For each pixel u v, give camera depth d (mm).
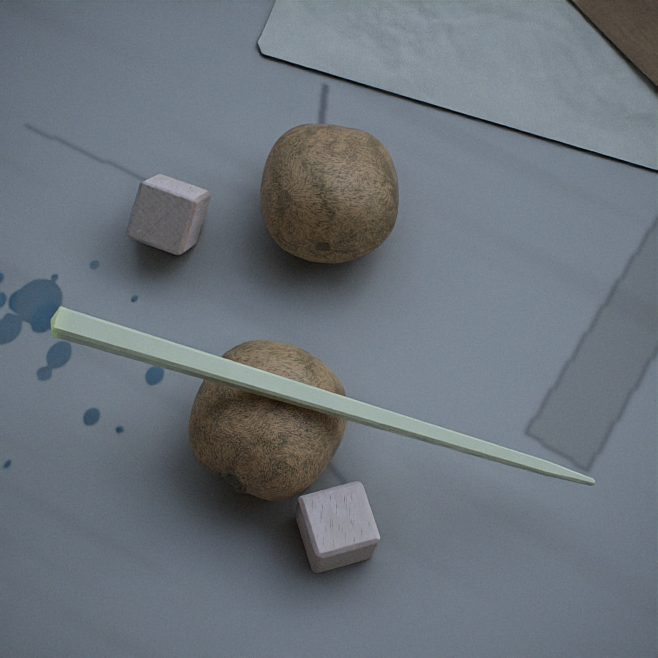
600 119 479
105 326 367
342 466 416
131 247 444
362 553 392
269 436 379
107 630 389
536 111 479
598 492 419
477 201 462
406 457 419
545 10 500
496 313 444
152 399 421
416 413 426
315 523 386
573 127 477
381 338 437
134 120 466
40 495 405
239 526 405
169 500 407
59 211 448
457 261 451
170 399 422
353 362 432
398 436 422
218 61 480
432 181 465
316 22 489
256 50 483
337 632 393
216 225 450
